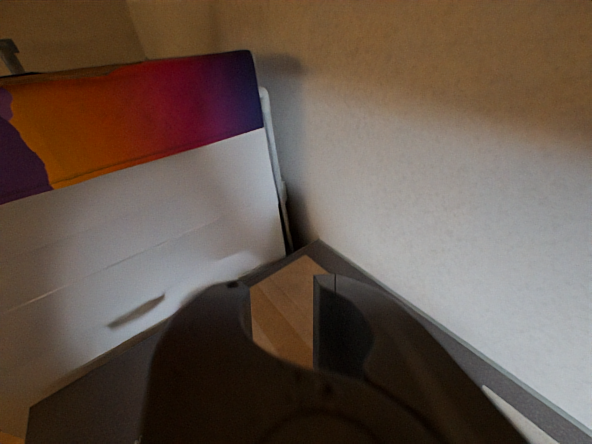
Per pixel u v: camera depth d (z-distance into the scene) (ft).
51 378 1.402
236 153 1.445
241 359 0.199
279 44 1.490
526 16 0.672
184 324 0.251
